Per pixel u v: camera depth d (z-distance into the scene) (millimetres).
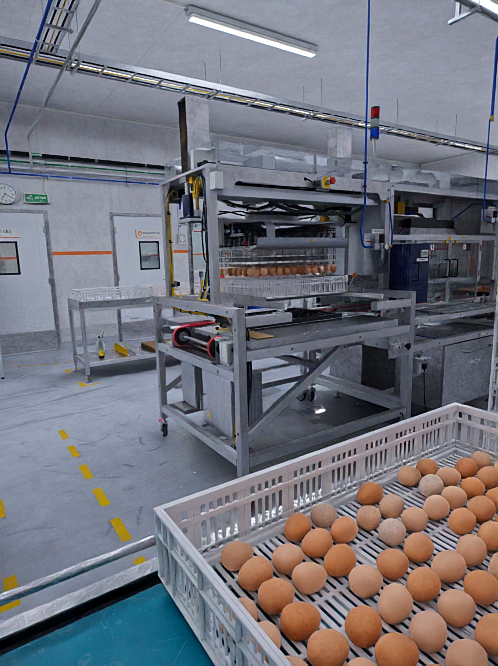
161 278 7594
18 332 6473
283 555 665
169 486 2615
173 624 606
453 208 4226
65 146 6487
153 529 2201
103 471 2823
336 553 665
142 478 2719
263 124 7377
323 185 2621
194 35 4383
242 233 2598
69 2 3771
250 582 630
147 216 7311
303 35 4440
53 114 6343
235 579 672
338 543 749
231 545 686
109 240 7026
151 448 3149
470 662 485
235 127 7505
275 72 5312
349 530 734
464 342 3507
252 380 2602
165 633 592
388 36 4506
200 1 3807
